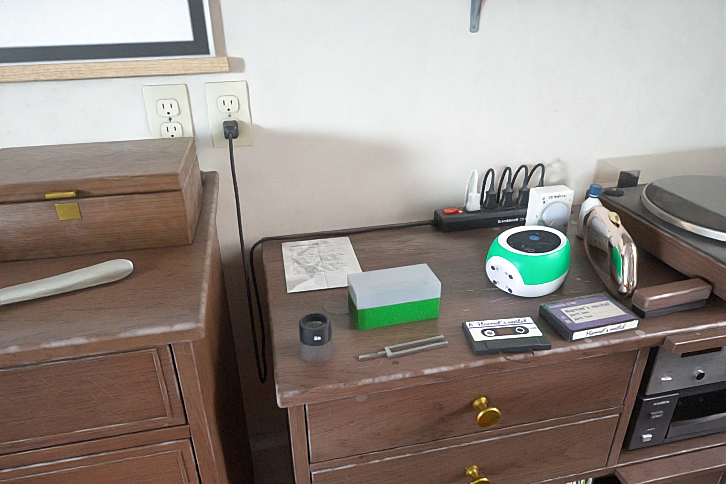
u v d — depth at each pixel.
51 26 0.771
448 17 0.902
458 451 0.726
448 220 0.972
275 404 1.197
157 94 0.853
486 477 0.765
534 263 0.736
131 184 0.591
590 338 0.679
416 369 0.630
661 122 1.086
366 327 0.705
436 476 0.740
